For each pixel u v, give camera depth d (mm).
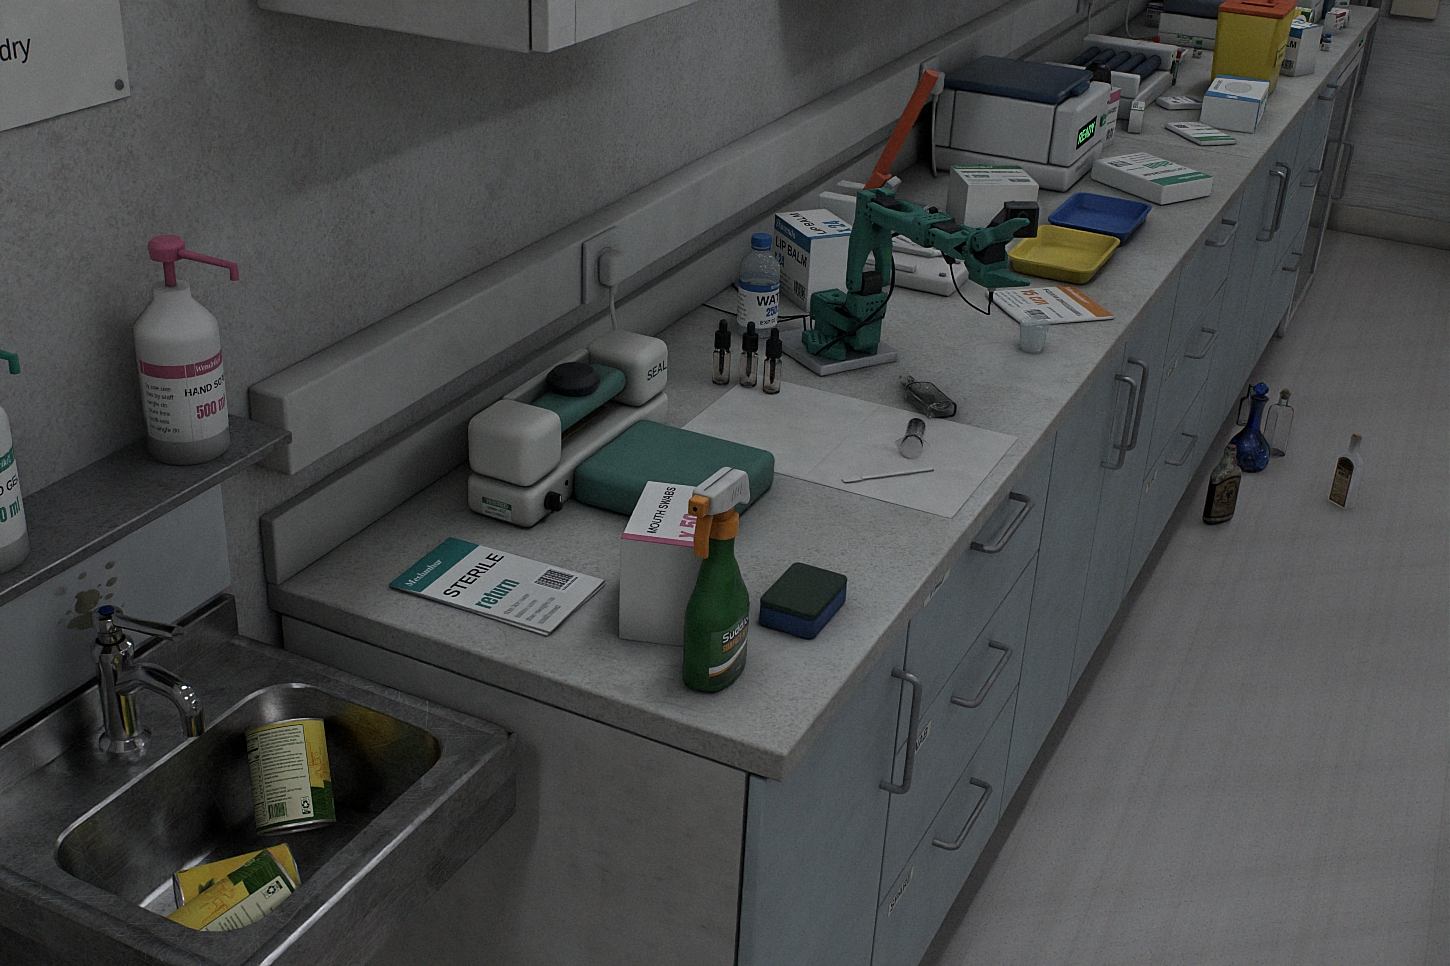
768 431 2179
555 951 1808
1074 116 3133
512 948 1839
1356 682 3352
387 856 1446
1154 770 3057
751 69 2583
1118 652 3413
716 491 1534
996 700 2468
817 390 2305
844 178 3003
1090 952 2620
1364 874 2820
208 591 1686
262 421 1689
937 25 3321
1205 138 3570
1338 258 5751
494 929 1840
